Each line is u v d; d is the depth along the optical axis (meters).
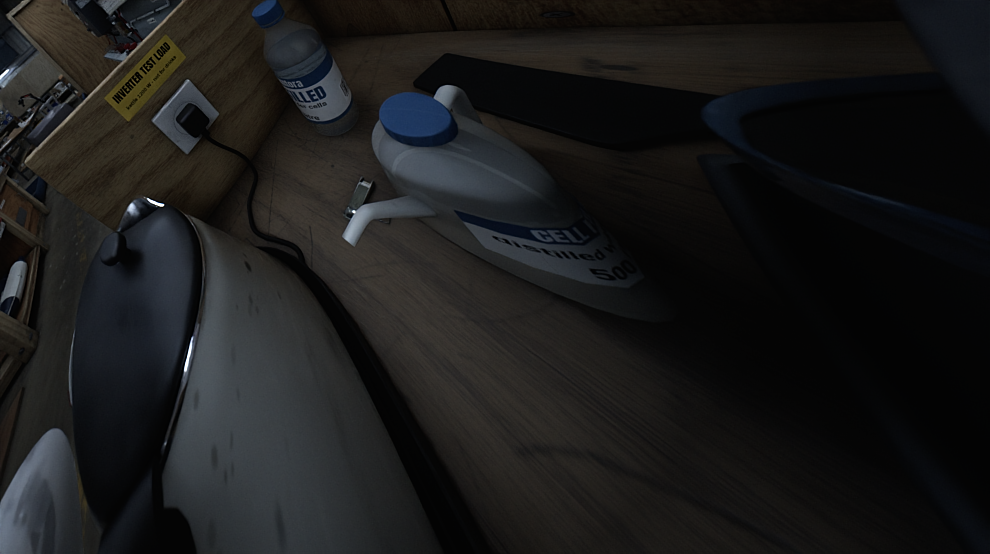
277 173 0.330
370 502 0.108
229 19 0.389
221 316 0.104
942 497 0.109
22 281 1.463
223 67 0.378
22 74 6.207
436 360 0.148
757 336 0.133
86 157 0.295
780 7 0.185
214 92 0.368
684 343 0.134
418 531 0.116
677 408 0.129
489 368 0.142
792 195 0.145
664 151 0.163
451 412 0.141
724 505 0.122
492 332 0.145
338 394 0.121
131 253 0.148
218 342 0.097
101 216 0.293
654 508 0.124
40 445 0.120
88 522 0.706
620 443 0.129
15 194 2.300
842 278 0.134
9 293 1.351
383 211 0.137
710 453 0.125
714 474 0.124
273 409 0.099
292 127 0.377
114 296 0.125
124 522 0.077
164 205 0.175
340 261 0.195
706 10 0.193
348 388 0.128
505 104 0.196
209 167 0.355
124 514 0.078
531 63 0.211
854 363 0.118
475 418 0.138
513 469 0.132
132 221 0.204
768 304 0.136
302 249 0.224
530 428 0.134
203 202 0.347
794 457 0.123
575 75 0.192
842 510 0.120
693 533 0.122
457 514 0.125
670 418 0.129
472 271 0.157
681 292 0.140
